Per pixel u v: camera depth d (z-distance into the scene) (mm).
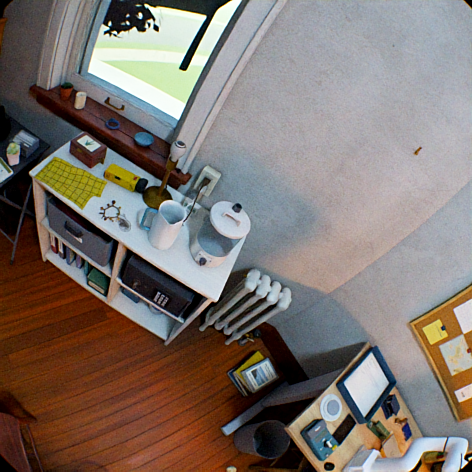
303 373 1702
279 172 1103
